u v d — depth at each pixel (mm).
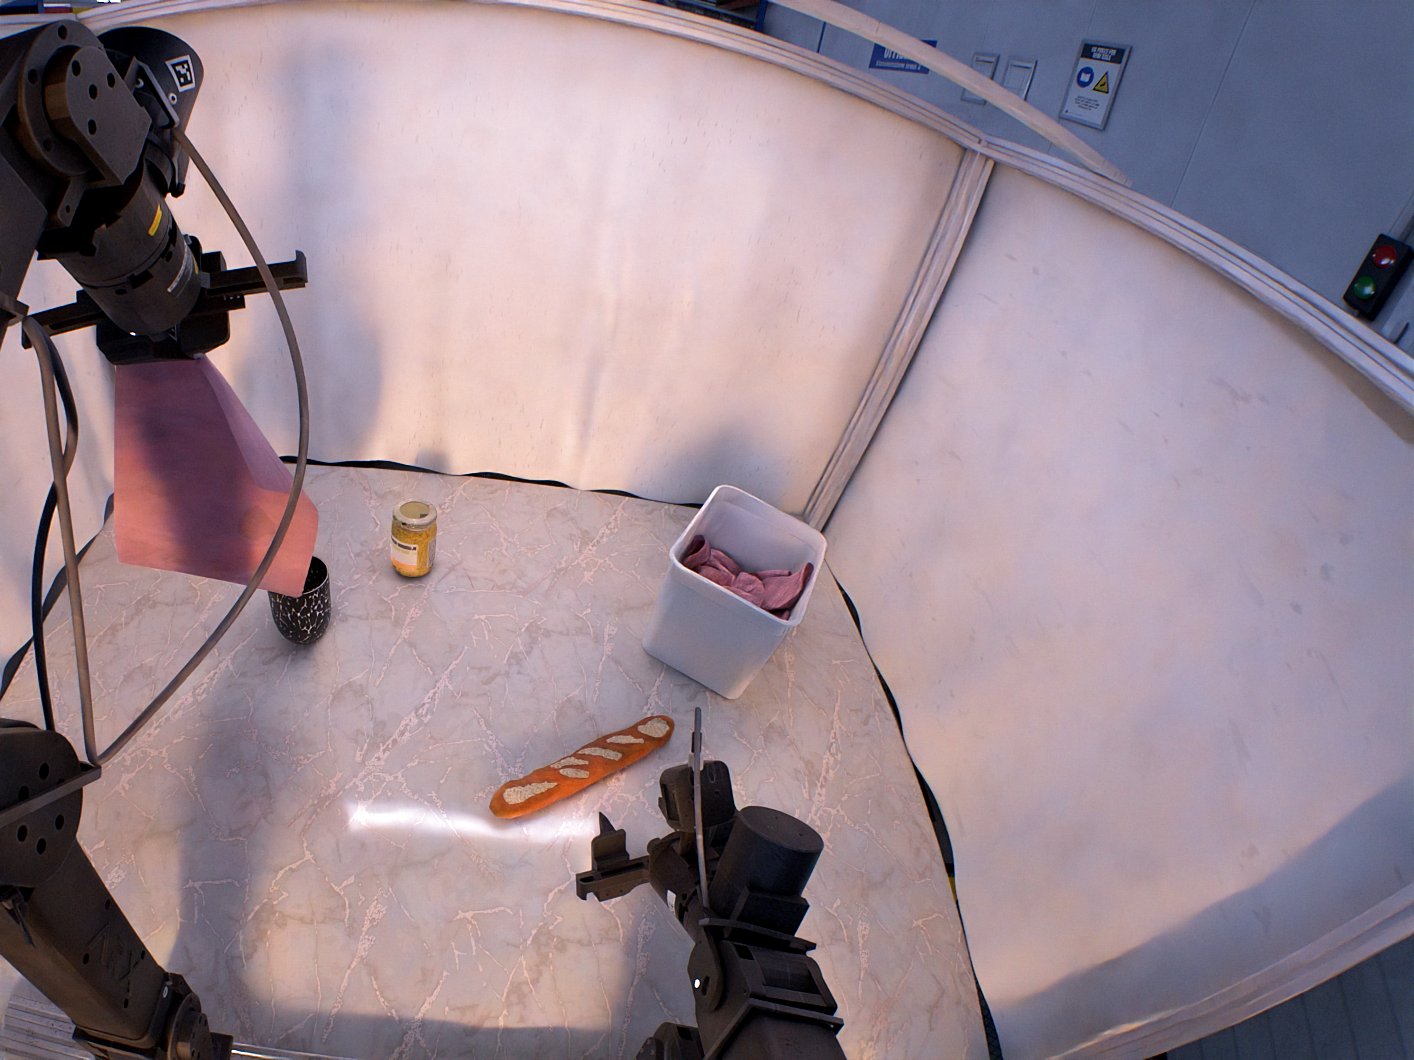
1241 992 219
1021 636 549
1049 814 501
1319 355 143
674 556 679
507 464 1000
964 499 639
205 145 597
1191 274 247
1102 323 375
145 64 164
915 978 559
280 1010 519
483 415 927
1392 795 124
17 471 680
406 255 732
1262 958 224
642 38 470
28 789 190
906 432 743
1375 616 138
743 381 831
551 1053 514
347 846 618
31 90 114
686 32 431
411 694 733
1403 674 116
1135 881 371
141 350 314
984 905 568
